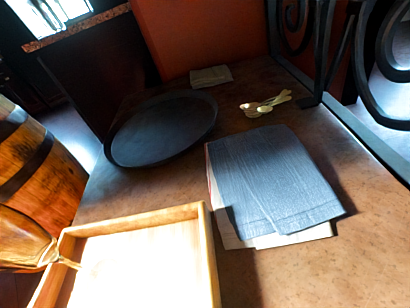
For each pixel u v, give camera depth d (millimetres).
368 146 345
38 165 707
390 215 248
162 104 650
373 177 291
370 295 200
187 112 570
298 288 224
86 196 447
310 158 326
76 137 2117
